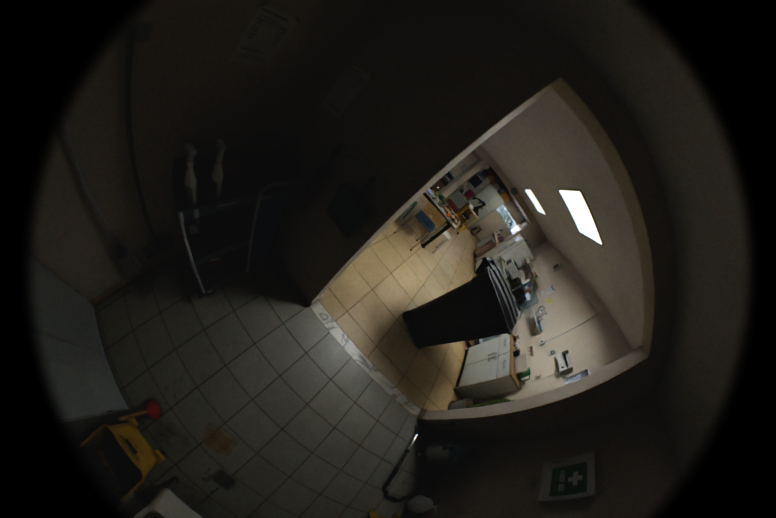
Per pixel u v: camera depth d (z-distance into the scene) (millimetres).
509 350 1962
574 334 1527
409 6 245
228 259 1058
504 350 2036
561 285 2435
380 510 665
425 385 1878
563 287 2353
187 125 312
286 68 454
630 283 595
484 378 1876
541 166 1460
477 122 492
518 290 2923
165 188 424
